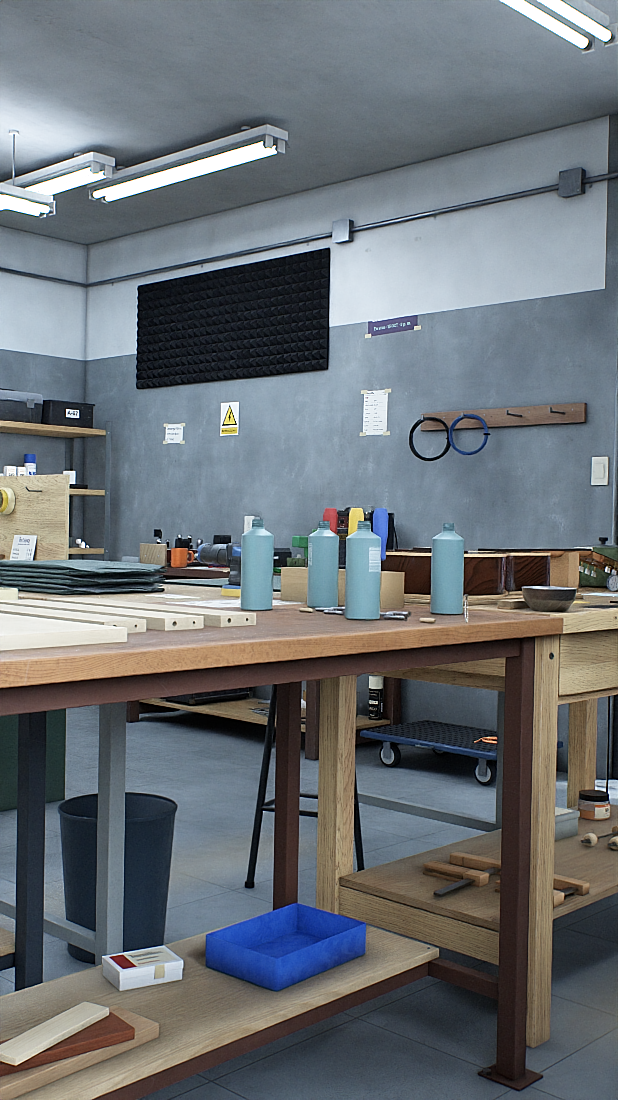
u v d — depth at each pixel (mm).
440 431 5416
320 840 2702
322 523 2304
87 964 2711
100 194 5691
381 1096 2108
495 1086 2154
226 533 6405
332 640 1715
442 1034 2372
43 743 2289
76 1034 1809
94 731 5750
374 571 2011
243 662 1587
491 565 2528
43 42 4202
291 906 2386
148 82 4563
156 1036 1893
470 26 4001
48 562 2861
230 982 2130
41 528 4384
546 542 5033
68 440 7200
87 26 4060
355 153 5379
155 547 5836
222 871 3461
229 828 3954
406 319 5550
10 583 2697
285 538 6098
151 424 6839
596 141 4865
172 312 6677
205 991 2087
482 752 4648
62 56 4325
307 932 2379
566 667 2363
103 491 6916
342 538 5511
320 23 4000
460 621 2027
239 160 5127
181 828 3943
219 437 6441
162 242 6766
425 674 2570
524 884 2174
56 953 2777
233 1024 1951
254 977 2121
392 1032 2376
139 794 2942
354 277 5770
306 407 5994
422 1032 2379
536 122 4927
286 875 2567
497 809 3386
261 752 5296
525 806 2169
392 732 5034
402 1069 2215
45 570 2609
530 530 5088
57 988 2088
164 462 6760
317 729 5140
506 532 5172
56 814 4100
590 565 3348
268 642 1621
